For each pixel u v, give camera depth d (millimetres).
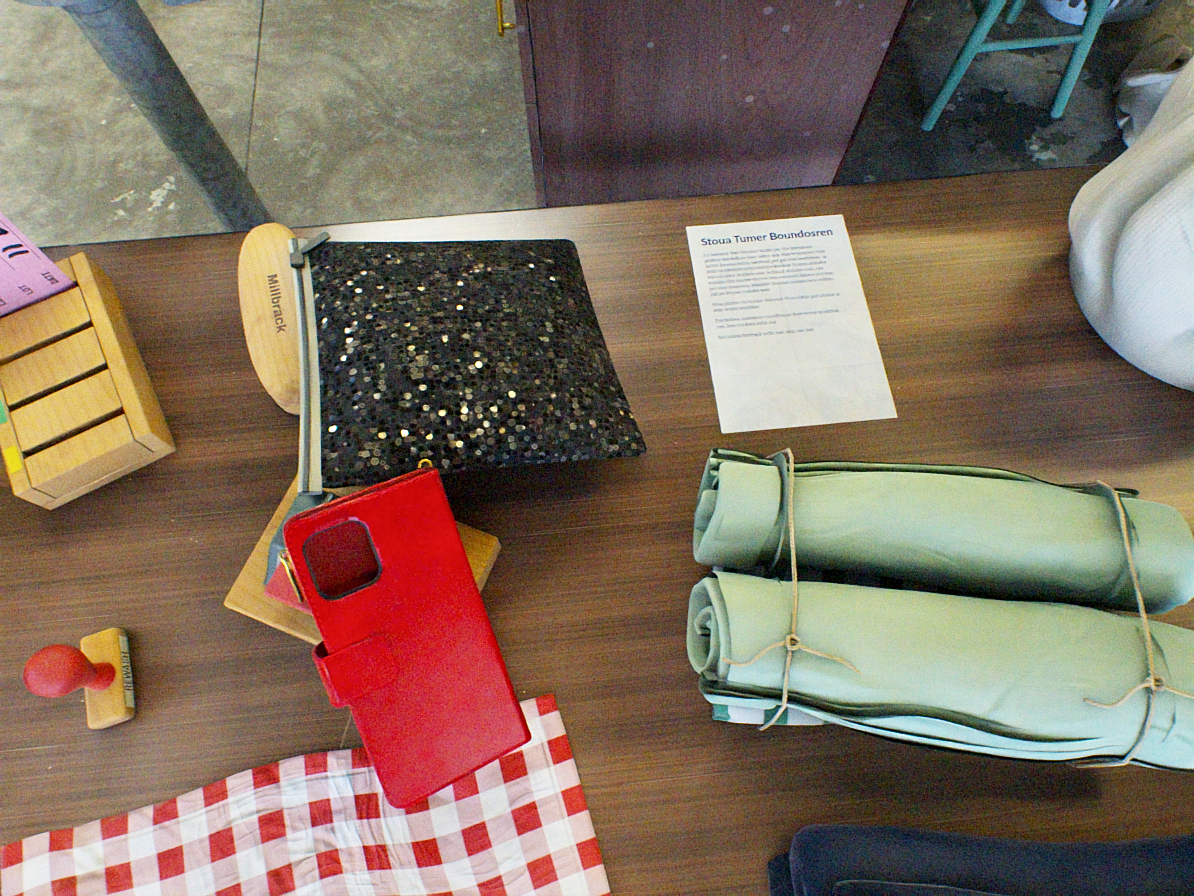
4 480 507
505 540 493
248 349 546
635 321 556
